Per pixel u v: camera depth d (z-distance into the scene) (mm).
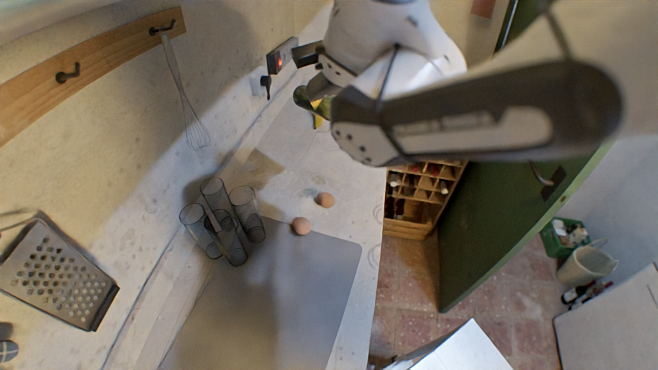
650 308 584
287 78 1177
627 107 72
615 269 1161
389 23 203
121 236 400
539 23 94
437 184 1355
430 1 908
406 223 1556
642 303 627
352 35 232
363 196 741
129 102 374
